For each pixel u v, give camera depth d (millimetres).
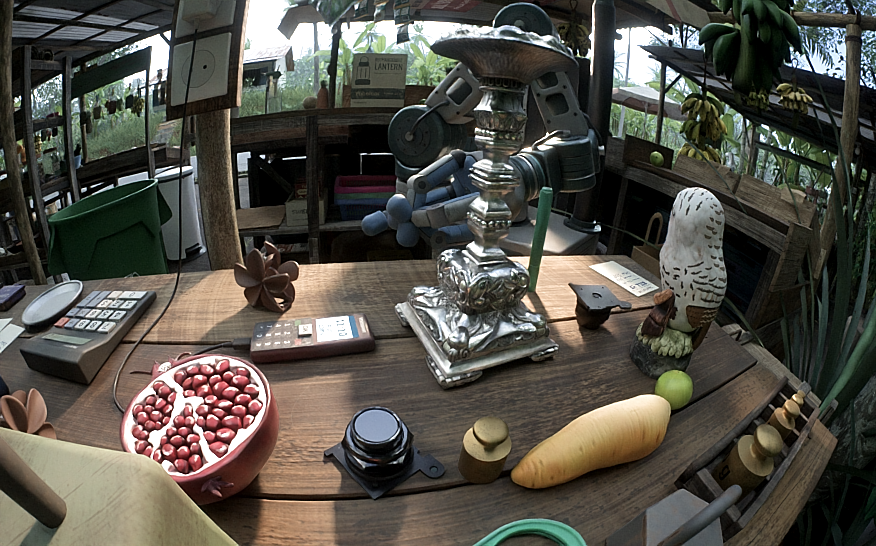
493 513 167
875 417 281
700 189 227
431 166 364
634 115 17297
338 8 1044
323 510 159
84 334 215
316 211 1454
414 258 2161
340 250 2146
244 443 139
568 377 279
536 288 424
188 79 261
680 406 219
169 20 1979
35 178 730
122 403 182
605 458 172
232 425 146
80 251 763
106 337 222
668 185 1111
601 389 265
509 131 234
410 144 558
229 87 309
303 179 1601
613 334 340
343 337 288
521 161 388
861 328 634
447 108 521
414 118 535
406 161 577
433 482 187
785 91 831
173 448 121
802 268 895
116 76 1507
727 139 5371
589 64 634
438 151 546
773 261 666
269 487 165
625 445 172
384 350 300
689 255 233
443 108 524
